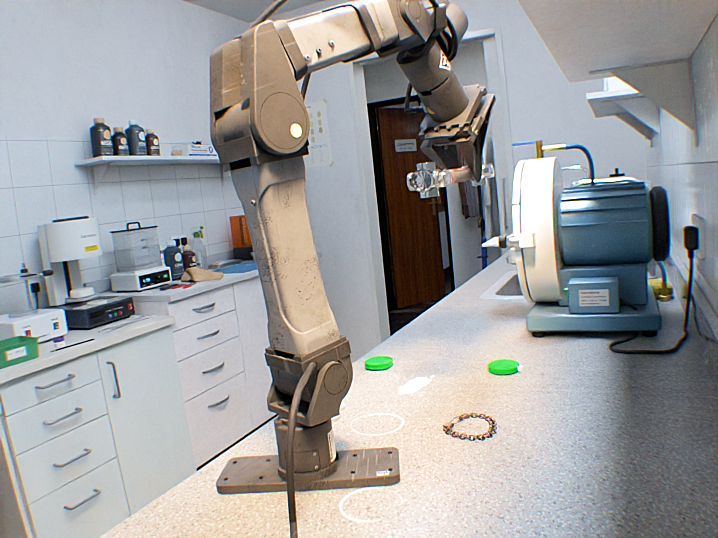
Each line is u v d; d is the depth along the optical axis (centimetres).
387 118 554.2
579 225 101.9
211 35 339.6
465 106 74.6
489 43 313.5
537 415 69.9
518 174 104.9
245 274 272.4
